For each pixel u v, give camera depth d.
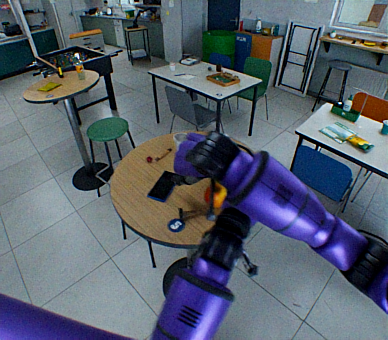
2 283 1.662
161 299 1.602
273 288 1.627
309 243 0.521
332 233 0.493
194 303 0.453
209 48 3.999
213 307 0.452
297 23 3.588
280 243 1.908
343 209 2.058
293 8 3.534
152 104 3.865
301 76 3.898
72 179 2.551
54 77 2.066
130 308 1.552
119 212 0.863
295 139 3.027
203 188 0.944
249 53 4.142
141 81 4.680
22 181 2.559
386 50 2.700
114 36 6.831
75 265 1.797
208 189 0.851
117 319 1.494
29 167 2.748
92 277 1.724
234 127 3.266
